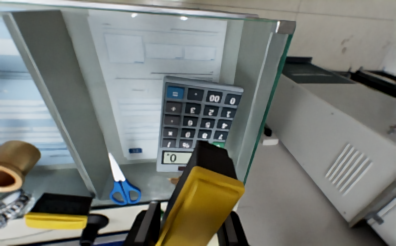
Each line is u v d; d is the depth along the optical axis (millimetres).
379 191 481
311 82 817
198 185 90
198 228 97
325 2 987
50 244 379
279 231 555
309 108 714
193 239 101
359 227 583
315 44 1119
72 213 295
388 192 456
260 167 776
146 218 108
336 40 1127
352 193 555
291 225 573
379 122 541
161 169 285
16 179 218
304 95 738
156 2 861
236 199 94
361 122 535
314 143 696
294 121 805
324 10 1011
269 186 695
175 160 284
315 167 696
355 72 1287
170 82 214
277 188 690
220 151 129
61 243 382
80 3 253
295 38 1076
